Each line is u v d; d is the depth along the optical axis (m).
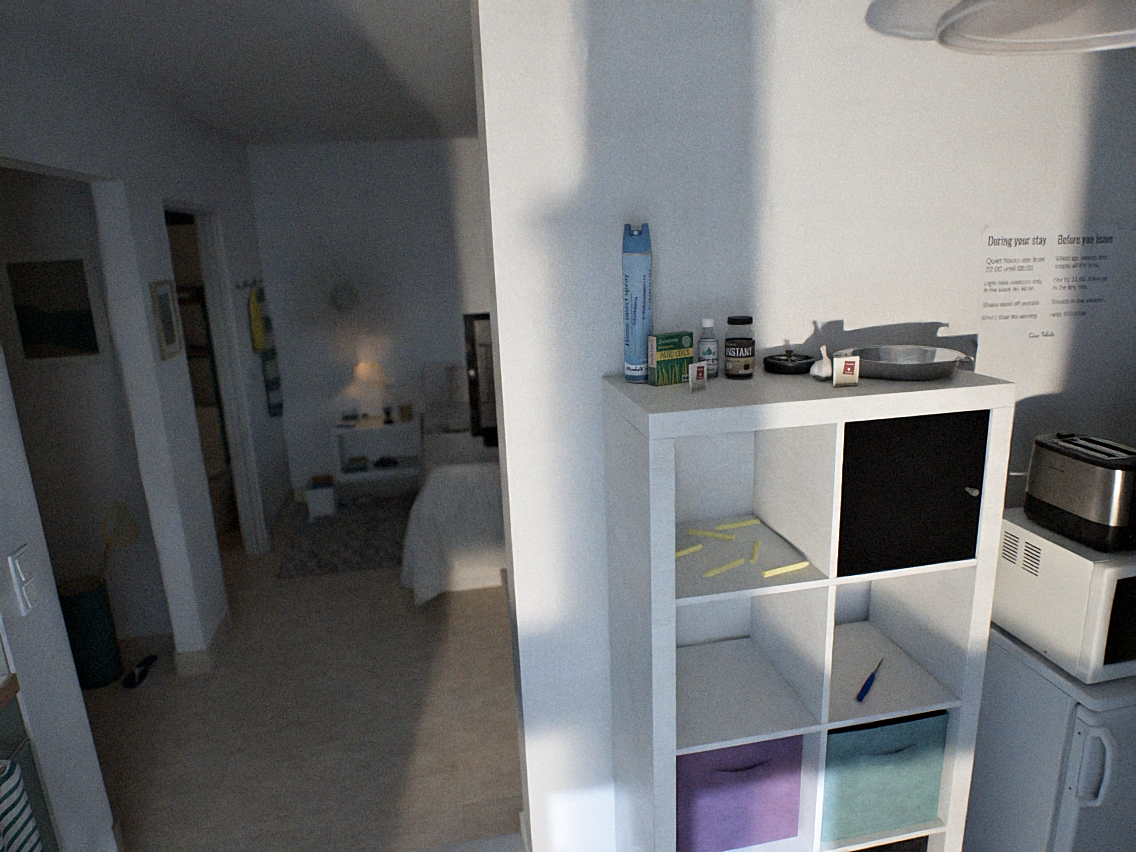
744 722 1.652
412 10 2.233
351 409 5.431
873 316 1.871
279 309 5.180
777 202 1.757
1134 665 1.554
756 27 1.655
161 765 2.701
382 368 5.403
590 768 2.030
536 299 1.708
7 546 1.701
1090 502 1.554
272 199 5.008
